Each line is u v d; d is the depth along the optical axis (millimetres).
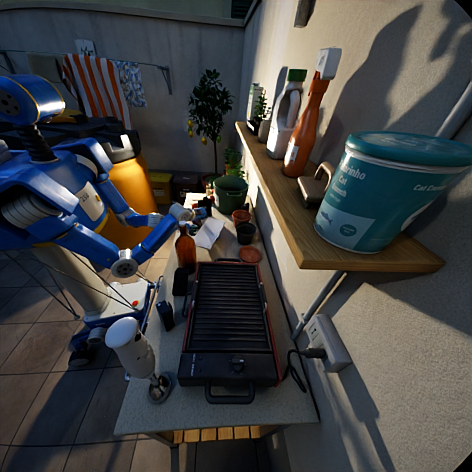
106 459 1006
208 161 2987
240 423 510
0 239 699
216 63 2286
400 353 315
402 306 310
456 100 250
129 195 1743
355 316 404
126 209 1085
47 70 2079
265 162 552
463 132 242
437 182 184
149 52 2214
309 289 582
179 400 536
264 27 1253
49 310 1577
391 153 180
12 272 1846
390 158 182
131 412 516
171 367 590
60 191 608
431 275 272
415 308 292
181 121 2632
